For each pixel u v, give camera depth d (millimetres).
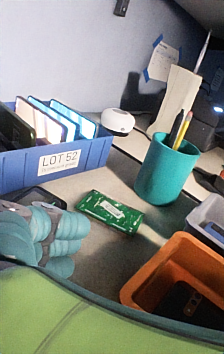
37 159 283
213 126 584
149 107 936
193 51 933
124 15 522
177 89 532
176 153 295
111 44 587
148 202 346
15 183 278
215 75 1295
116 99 751
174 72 524
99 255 239
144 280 173
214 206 339
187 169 313
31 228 66
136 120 726
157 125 601
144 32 646
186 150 356
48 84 526
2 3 327
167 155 302
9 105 394
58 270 111
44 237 75
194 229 249
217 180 421
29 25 396
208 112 582
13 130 313
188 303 197
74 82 581
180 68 510
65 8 424
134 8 555
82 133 388
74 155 329
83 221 90
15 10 354
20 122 292
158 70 823
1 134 335
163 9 634
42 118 335
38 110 339
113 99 740
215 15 597
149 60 751
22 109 375
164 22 679
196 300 201
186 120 271
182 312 188
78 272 213
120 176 392
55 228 81
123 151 493
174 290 208
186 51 890
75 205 297
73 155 327
